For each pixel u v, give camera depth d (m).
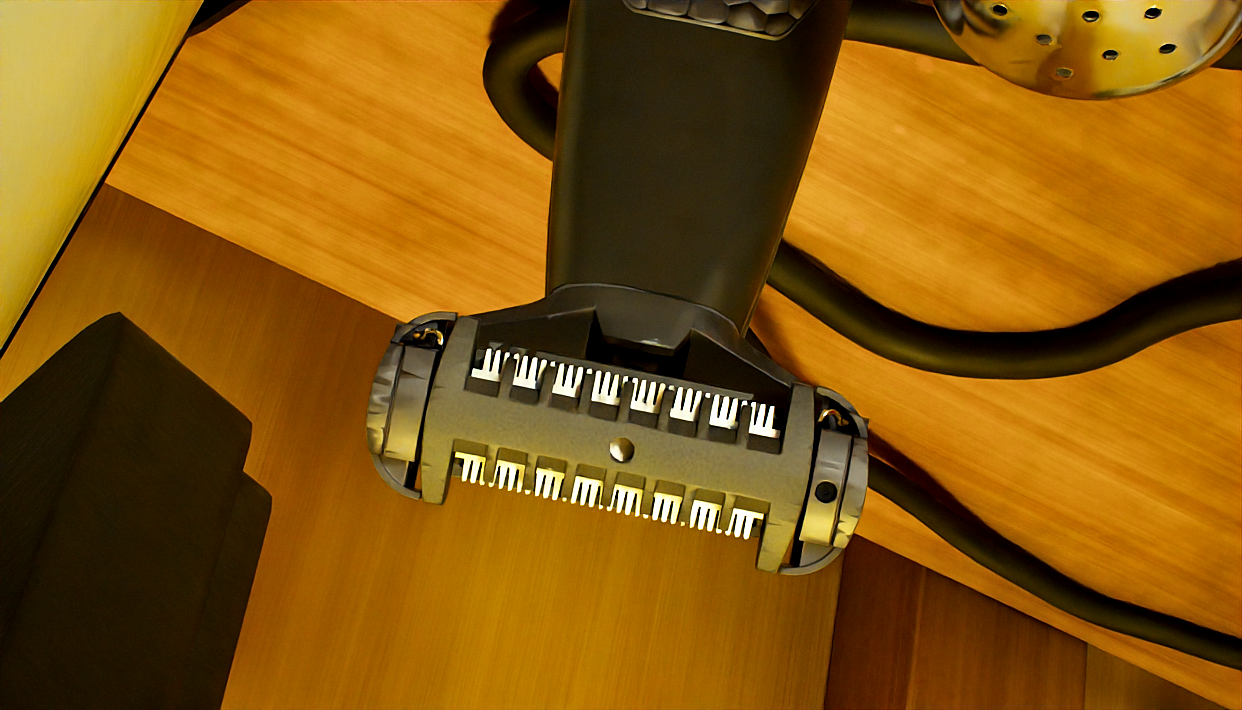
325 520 0.539
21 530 0.068
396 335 0.287
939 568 0.553
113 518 0.068
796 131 0.316
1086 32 0.275
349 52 0.461
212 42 0.465
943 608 0.557
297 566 0.530
